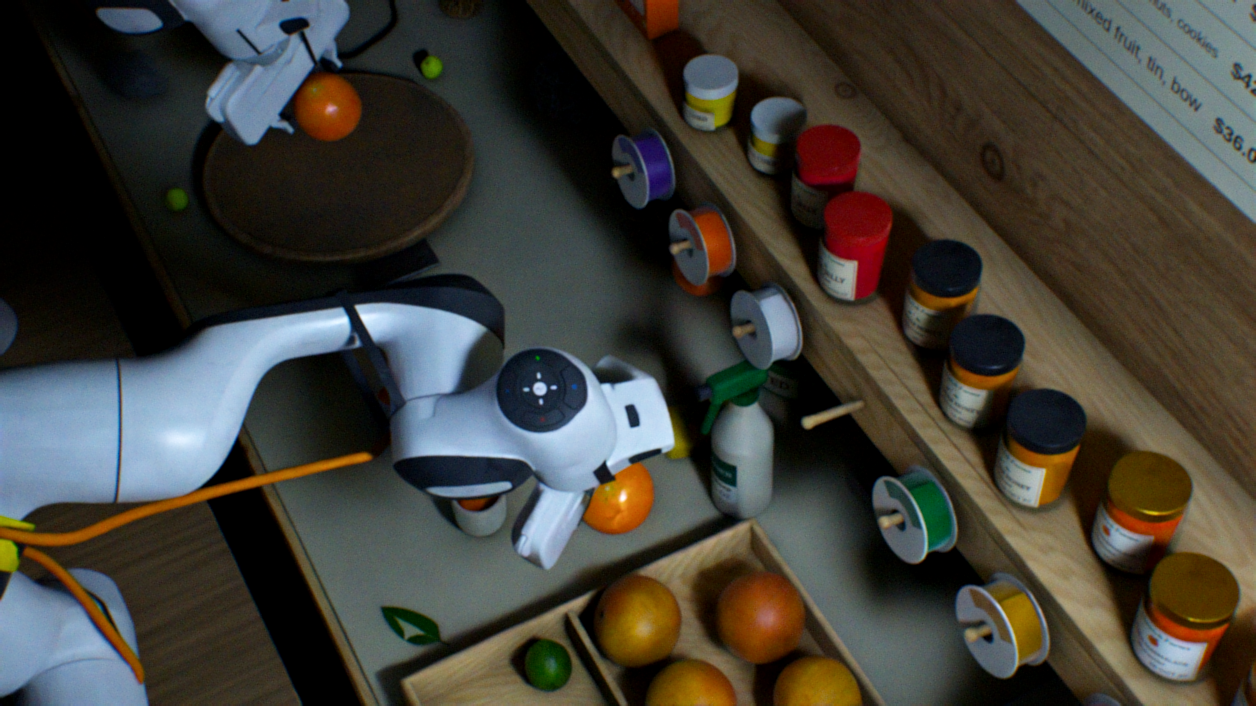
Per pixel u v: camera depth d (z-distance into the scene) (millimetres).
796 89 1961
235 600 2097
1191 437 1624
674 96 1963
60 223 2525
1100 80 1542
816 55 1996
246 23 1907
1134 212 1569
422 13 2604
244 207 2308
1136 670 1471
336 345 1442
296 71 2031
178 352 1362
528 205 2333
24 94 3879
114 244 3570
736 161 1890
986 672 1849
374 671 1881
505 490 1447
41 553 1571
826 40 1982
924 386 1676
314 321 1410
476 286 1453
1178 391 1615
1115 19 1491
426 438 1401
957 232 1806
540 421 1361
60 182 3694
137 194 2377
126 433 1314
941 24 1745
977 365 1565
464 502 1966
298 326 1405
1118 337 1669
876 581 1927
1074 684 1549
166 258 2297
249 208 2306
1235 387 1535
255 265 2282
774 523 1982
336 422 2106
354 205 2302
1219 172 1443
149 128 2462
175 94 2507
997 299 1744
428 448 1400
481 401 1380
